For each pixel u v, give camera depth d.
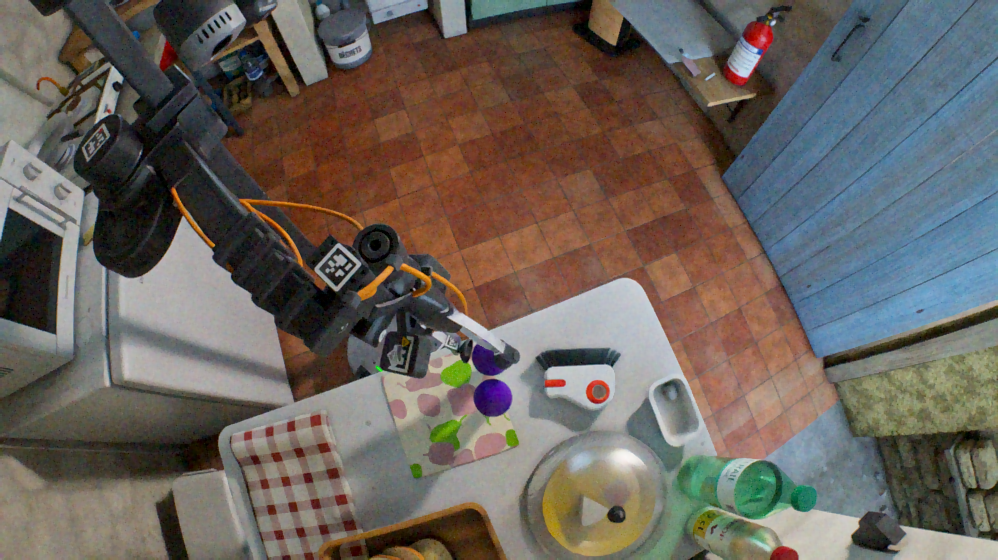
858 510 1.217
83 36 0.931
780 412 1.377
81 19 0.205
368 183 1.672
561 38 1.999
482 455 0.662
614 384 0.686
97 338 0.584
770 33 1.084
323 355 0.323
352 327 0.340
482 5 1.815
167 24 0.215
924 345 0.901
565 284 1.540
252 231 0.329
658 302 1.521
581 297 0.757
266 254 0.322
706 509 0.609
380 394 0.693
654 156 1.744
